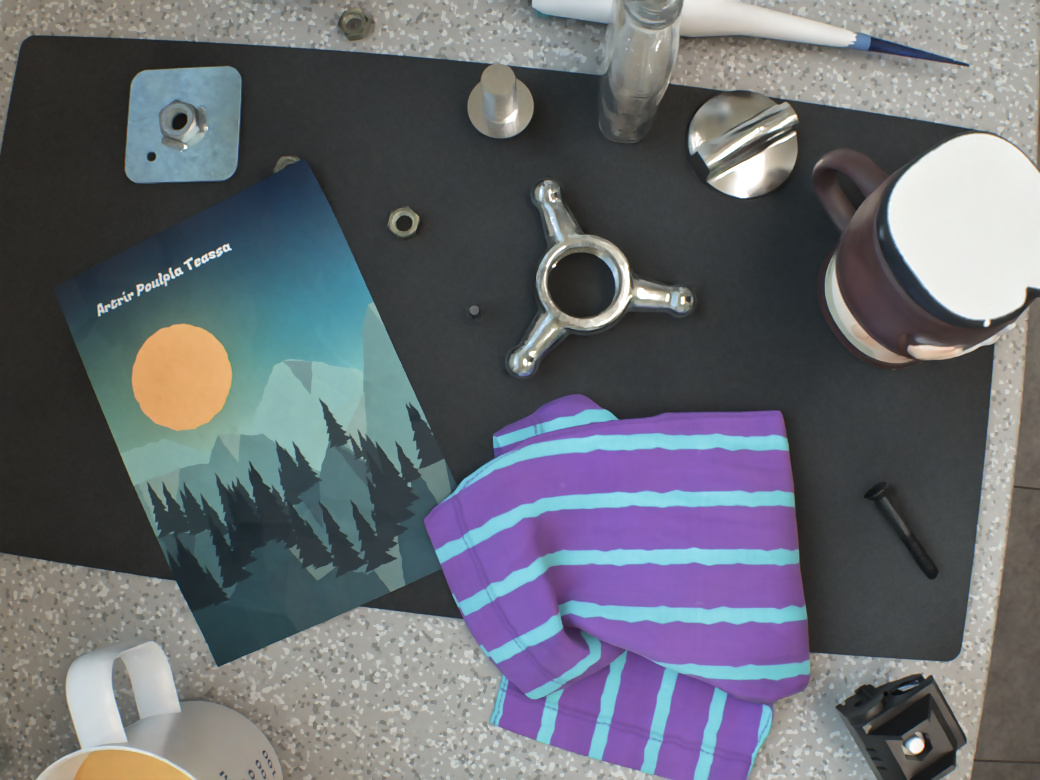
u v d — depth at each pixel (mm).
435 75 514
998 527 508
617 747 502
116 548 506
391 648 507
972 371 508
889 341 419
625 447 492
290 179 503
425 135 513
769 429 497
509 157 512
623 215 511
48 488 507
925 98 515
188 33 518
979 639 506
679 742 502
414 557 505
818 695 505
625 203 511
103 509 507
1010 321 391
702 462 491
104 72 515
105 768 437
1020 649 1406
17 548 506
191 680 506
